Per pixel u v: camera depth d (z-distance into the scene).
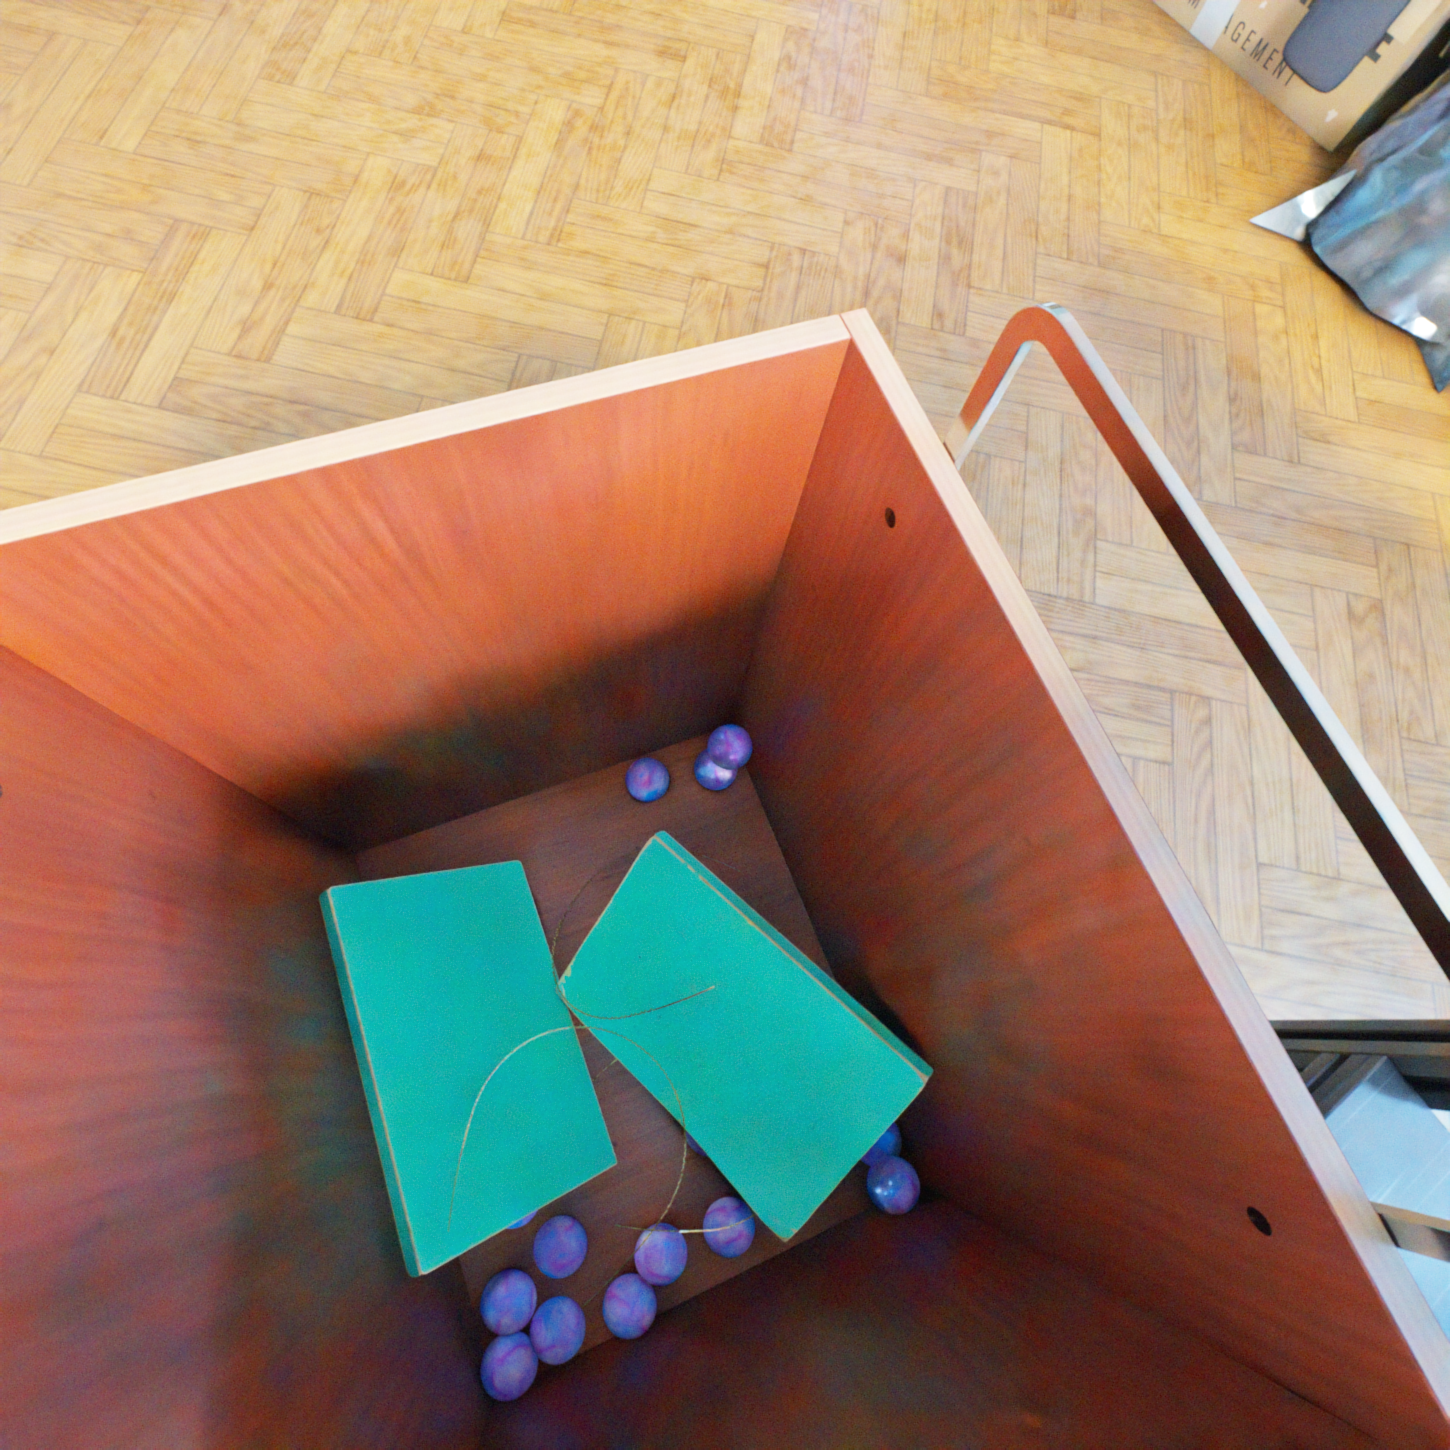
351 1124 0.444
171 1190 0.271
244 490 0.259
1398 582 0.950
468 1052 0.523
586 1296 0.550
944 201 1.090
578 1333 0.519
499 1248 0.555
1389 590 0.945
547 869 0.643
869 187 1.084
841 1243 0.541
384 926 0.524
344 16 1.094
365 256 0.959
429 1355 0.442
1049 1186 0.383
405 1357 0.411
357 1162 0.435
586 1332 0.544
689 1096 0.546
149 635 0.306
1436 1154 0.507
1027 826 0.298
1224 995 0.233
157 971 0.308
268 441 0.862
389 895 0.537
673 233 1.021
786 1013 0.509
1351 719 0.881
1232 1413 0.260
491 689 0.459
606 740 0.614
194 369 0.883
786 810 0.610
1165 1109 0.274
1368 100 1.142
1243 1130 0.240
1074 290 1.058
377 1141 0.471
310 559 0.301
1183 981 0.244
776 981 0.511
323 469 0.264
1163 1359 0.298
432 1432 0.412
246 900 0.409
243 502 0.264
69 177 0.954
